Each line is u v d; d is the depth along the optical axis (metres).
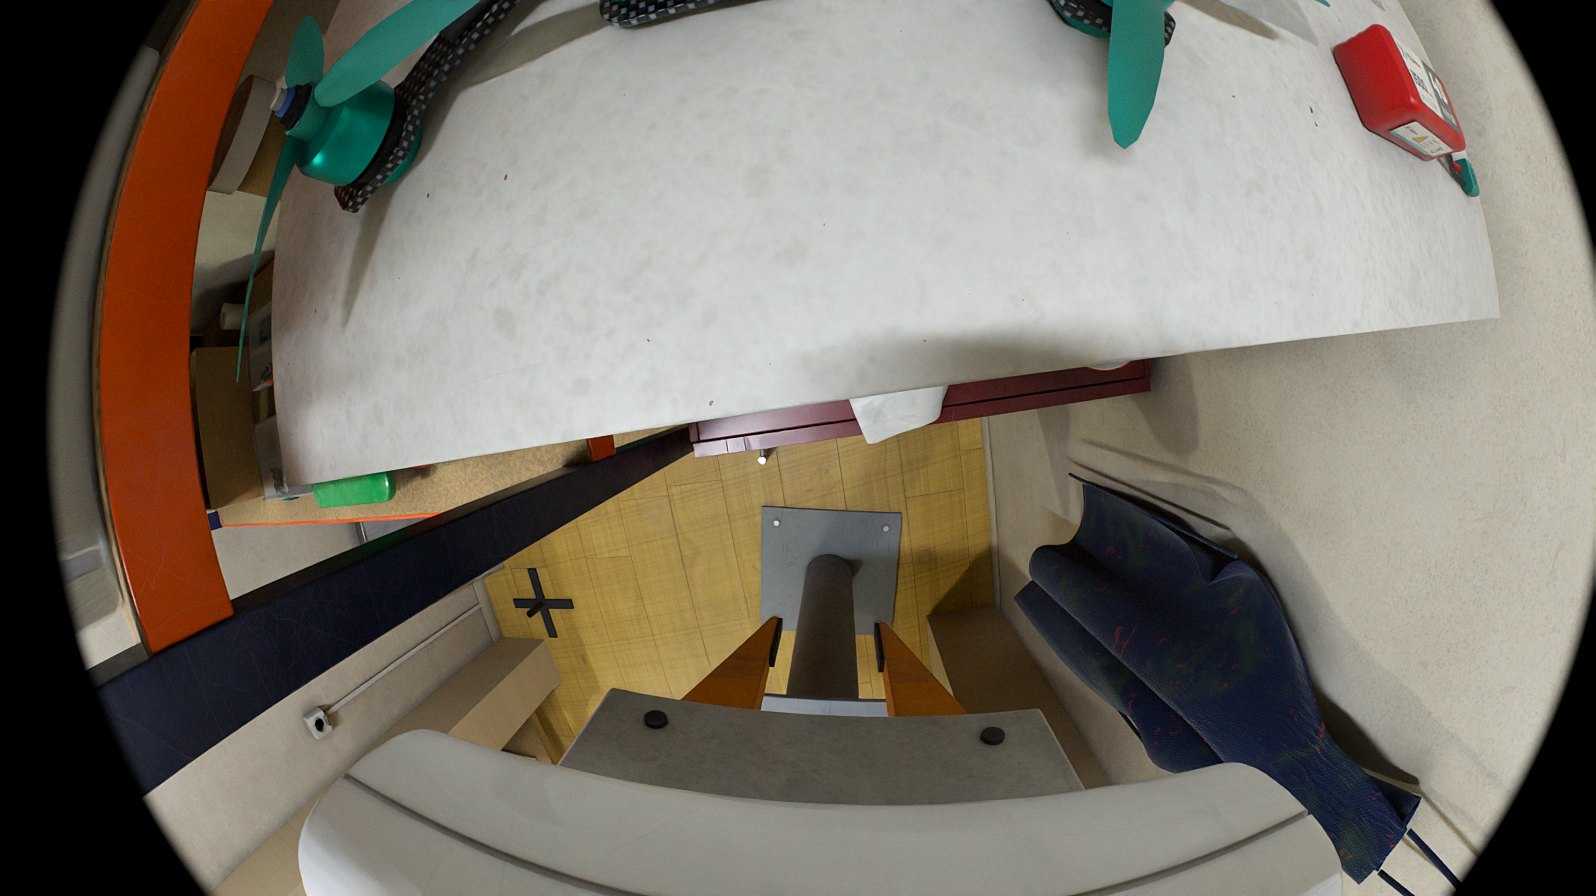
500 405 0.091
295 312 0.090
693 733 0.103
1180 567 0.552
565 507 0.330
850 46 0.082
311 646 0.099
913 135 0.084
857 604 1.640
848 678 0.941
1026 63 0.082
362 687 0.891
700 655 1.687
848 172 0.085
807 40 0.082
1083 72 0.081
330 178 0.063
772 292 0.088
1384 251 0.081
